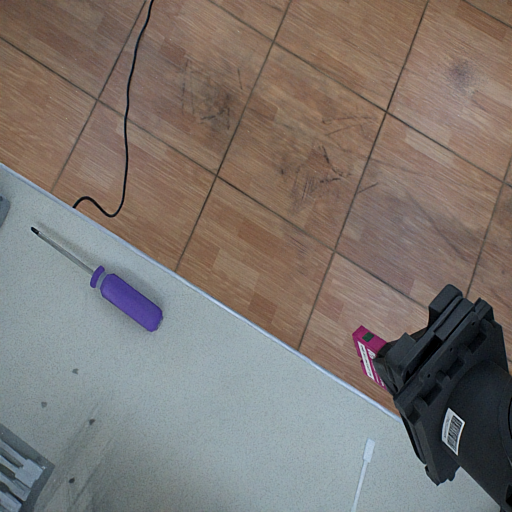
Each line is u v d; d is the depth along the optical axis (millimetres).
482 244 1695
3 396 740
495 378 352
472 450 344
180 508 732
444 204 1710
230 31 1760
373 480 759
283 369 776
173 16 1753
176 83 1712
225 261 1619
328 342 1600
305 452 758
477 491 768
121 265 785
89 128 1661
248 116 1711
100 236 790
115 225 1612
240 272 1617
